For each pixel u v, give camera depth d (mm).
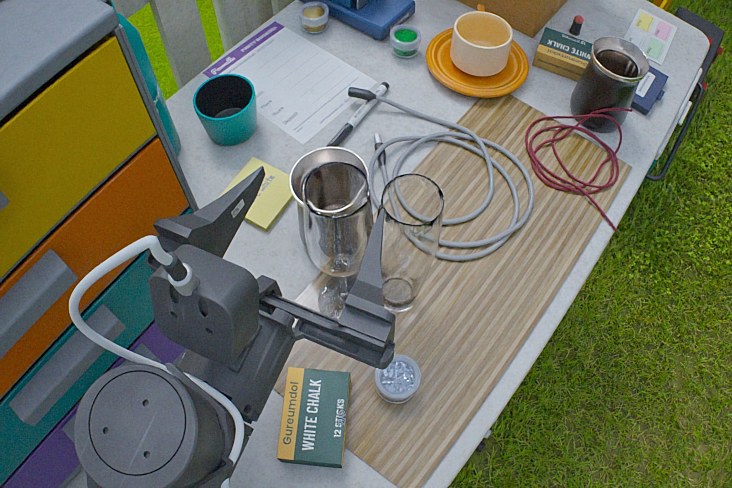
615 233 1486
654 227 1493
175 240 359
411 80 794
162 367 296
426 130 749
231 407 294
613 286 1422
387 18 818
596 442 1227
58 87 281
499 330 611
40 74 267
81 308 400
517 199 686
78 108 301
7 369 359
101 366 462
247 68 809
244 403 311
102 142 332
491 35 792
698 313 1360
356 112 750
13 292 325
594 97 707
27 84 263
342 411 539
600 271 1436
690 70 821
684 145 1625
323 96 779
